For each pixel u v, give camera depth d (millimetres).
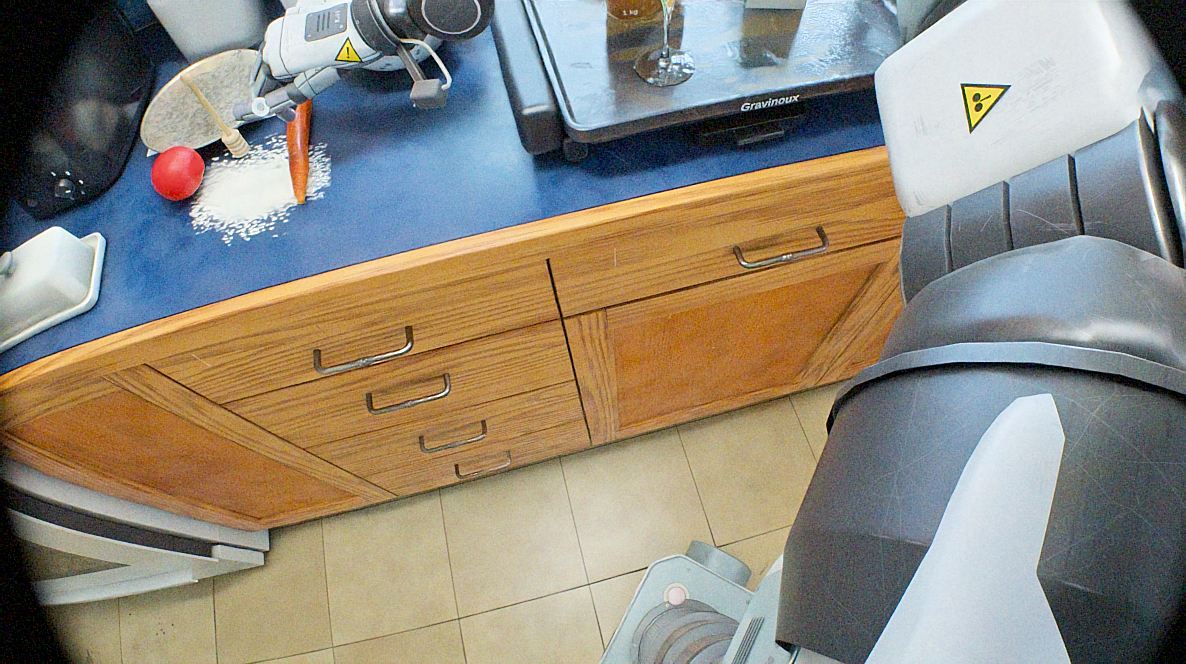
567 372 835
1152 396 88
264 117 590
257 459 844
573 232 512
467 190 529
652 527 1266
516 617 1191
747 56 510
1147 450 84
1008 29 146
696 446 1344
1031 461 91
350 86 605
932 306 143
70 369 472
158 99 594
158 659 1146
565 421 1037
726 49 515
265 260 503
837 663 113
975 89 158
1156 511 78
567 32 533
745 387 1178
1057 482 88
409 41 439
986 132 156
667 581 1010
